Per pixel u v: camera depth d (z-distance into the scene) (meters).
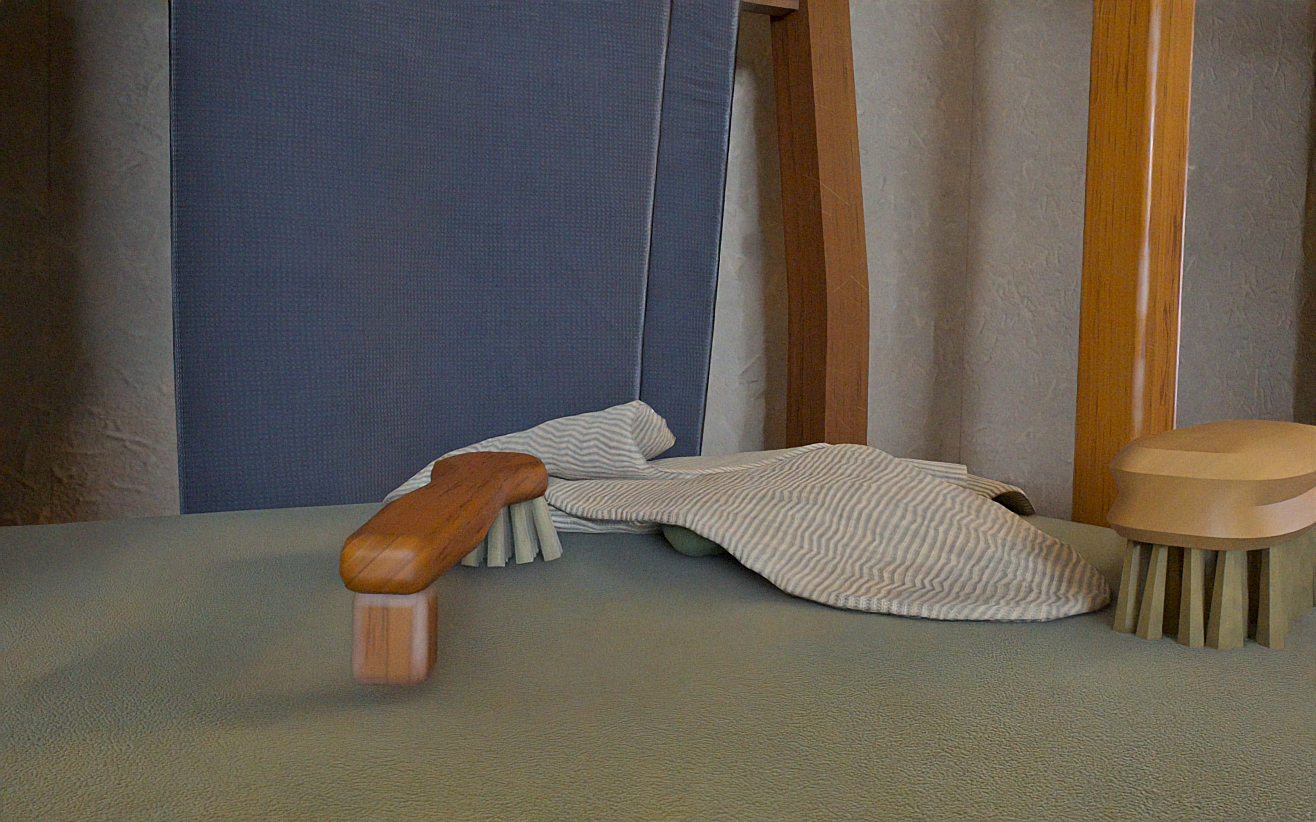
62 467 0.557
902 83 0.756
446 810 0.170
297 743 0.196
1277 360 0.925
